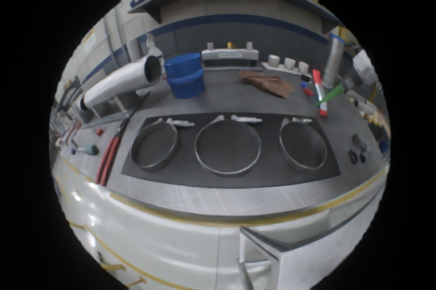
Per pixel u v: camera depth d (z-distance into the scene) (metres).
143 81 0.250
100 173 0.191
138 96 0.395
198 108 0.306
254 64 0.465
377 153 0.142
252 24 0.406
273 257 0.141
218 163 0.201
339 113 0.278
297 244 0.139
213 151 0.217
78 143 0.294
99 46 0.326
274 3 0.248
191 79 0.293
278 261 0.115
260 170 0.187
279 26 0.377
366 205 0.098
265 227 0.695
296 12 0.250
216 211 0.158
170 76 0.282
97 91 0.244
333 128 0.236
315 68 0.532
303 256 0.099
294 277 0.071
